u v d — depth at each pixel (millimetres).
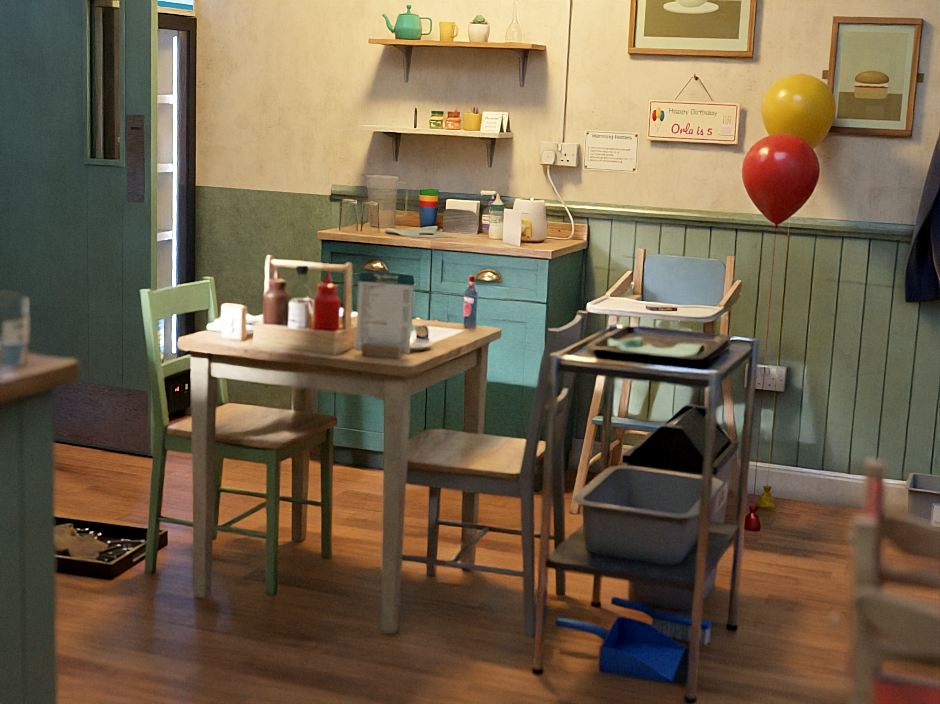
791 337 5193
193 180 5941
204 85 5893
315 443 4231
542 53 5359
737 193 5181
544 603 3547
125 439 5487
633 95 5261
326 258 5324
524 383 5120
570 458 5558
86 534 4438
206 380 3864
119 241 5359
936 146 4831
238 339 3842
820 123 4799
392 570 3757
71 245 5448
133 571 4197
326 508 4348
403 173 5637
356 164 5704
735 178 5175
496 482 3783
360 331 3728
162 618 3841
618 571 3472
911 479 4970
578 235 5402
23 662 2617
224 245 5978
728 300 4862
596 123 5327
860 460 5174
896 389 5089
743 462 3850
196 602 3970
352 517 4817
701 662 3701
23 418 2543
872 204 5019
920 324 5025
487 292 5116
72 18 5288
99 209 5372
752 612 4082
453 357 3878
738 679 3602
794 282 5158
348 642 3731
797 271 5148
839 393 5163
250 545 4479
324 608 3967
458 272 5152
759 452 5302
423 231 5404
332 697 3391
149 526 4155
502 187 5499
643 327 3824
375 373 3695
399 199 5646
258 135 5840
